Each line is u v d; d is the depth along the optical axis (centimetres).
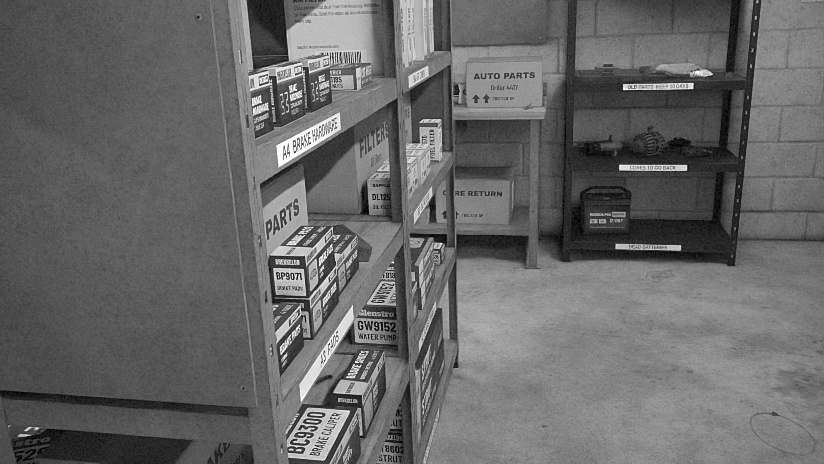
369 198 188.4
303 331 119.3
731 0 390.5
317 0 175.4
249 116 87.8
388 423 168.2
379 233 174.2
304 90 117.4
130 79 85.4
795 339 303.7
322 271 124.3
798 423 245.0
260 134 97.9
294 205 136.1
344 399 156.3
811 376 274.3
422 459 215.5
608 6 402.7
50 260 95.2
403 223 179.5
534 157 377.1
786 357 289.2
